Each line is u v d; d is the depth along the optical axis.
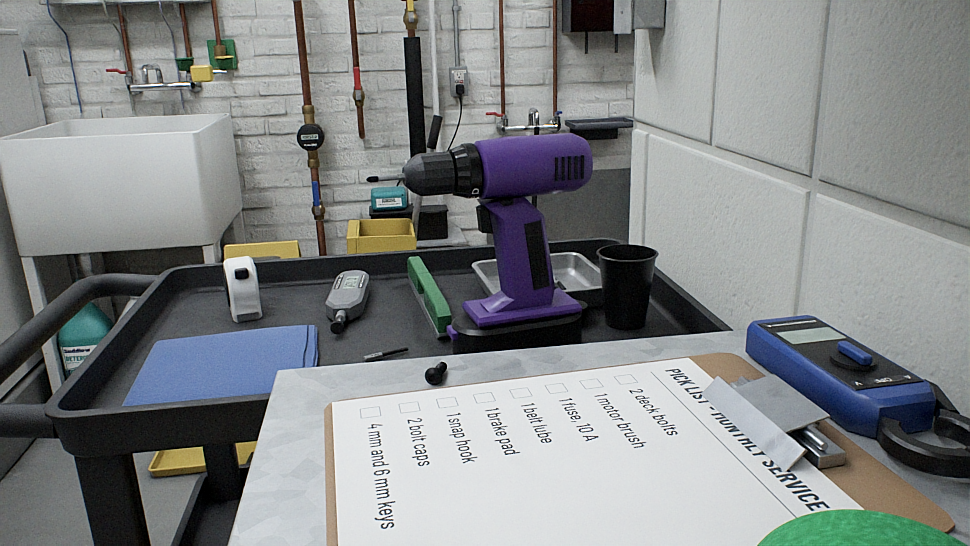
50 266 2.492
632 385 0.536
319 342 0.845
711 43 0.815
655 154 1.002
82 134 2.585
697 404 0.507
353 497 0.415
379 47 2.690
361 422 0.496
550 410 0.504
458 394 0.530
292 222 2.834
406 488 0.422
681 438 0.465
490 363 0.591
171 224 2.208
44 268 2.448
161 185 2.170
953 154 0.481
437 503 0.408
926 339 0.518
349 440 0.474
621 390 0.529
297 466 0.456
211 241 2.248
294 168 2.775
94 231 2.181
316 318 0.917
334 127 2.751
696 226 0.886
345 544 0.377
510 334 0.764
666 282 0.906
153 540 1.803
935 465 0.416
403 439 0.473
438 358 0.602
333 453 0.464
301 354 0.787
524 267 0.766
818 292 0.644
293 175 2.778
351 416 0.504
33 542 1.808
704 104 0.843
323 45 2.660
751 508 0.396
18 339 0.768
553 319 0.782
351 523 0.393
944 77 0.484
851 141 0.584
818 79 0.625
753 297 0.759
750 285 0.764
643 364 0.569
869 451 0.455
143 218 2.191
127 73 2.539
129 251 2.776
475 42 2.736
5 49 2.295
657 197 1.006
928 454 0.417
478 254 1.077
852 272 0.595
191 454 2.165
